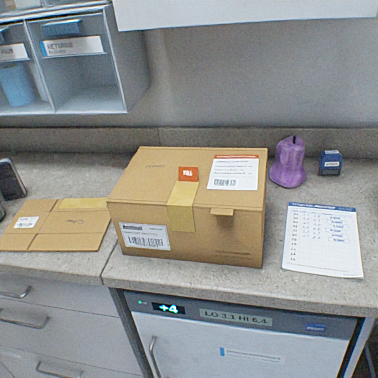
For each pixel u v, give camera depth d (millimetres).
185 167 701
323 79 878
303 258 706
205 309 739
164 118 1050
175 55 929
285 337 736
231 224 646
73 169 1096
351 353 770
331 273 669
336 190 866
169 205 650
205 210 640
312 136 956
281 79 903
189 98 993
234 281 684
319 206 824
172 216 666
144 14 644
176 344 857
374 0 544
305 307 646
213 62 917
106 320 875
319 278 666
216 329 776
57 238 836
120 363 1012
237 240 667
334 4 562
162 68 959
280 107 948
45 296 875
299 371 809
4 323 1041
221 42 882
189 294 704
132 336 936
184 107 1013
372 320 680
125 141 1110
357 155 958
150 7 634
